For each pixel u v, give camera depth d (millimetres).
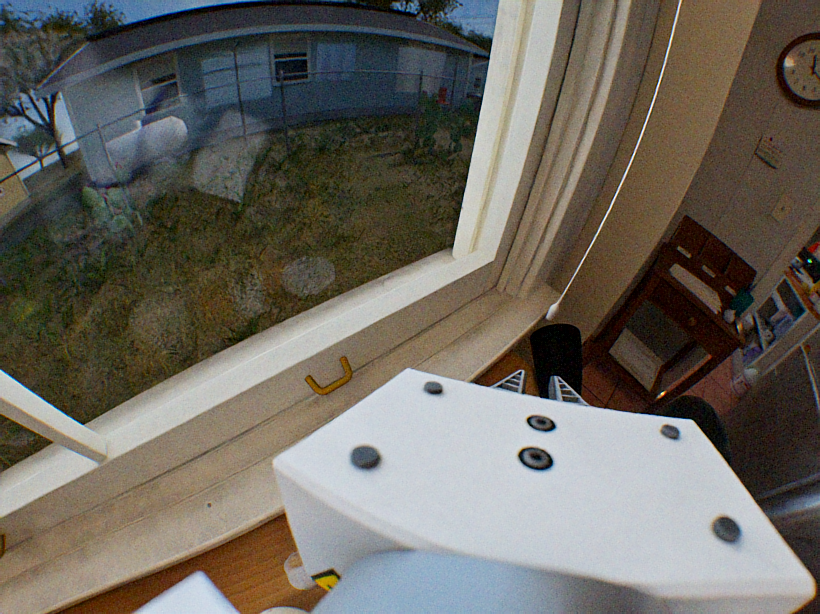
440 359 344
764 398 428
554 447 51
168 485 182
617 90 208
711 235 730
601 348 1070
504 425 61
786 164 348
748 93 360
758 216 529
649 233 389
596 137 243
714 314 605
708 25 129
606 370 1300
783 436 258
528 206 334
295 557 194
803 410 231
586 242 507
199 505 179
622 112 296
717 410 1067
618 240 446
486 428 60
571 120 243
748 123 418
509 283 434
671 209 337
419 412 66
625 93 264
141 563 109
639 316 1195
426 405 70
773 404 366
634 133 332
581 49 181
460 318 397
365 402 69
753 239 578
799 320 696
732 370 1301
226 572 177
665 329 1083
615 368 1081
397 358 340
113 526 121
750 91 349
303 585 169
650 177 346
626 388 1216
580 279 553
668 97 251
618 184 401
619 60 172
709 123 217
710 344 639
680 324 732
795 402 274
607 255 478
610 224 448
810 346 614
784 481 180
